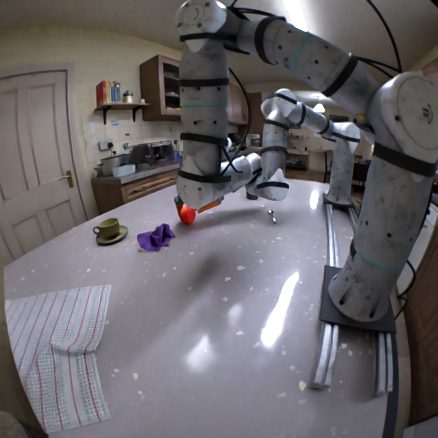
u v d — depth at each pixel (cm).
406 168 14.4
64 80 91.3
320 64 19.4
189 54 24.8
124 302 39.5
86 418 13.2
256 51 24.9
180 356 27.5
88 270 50.6
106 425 13.4
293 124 609.6
